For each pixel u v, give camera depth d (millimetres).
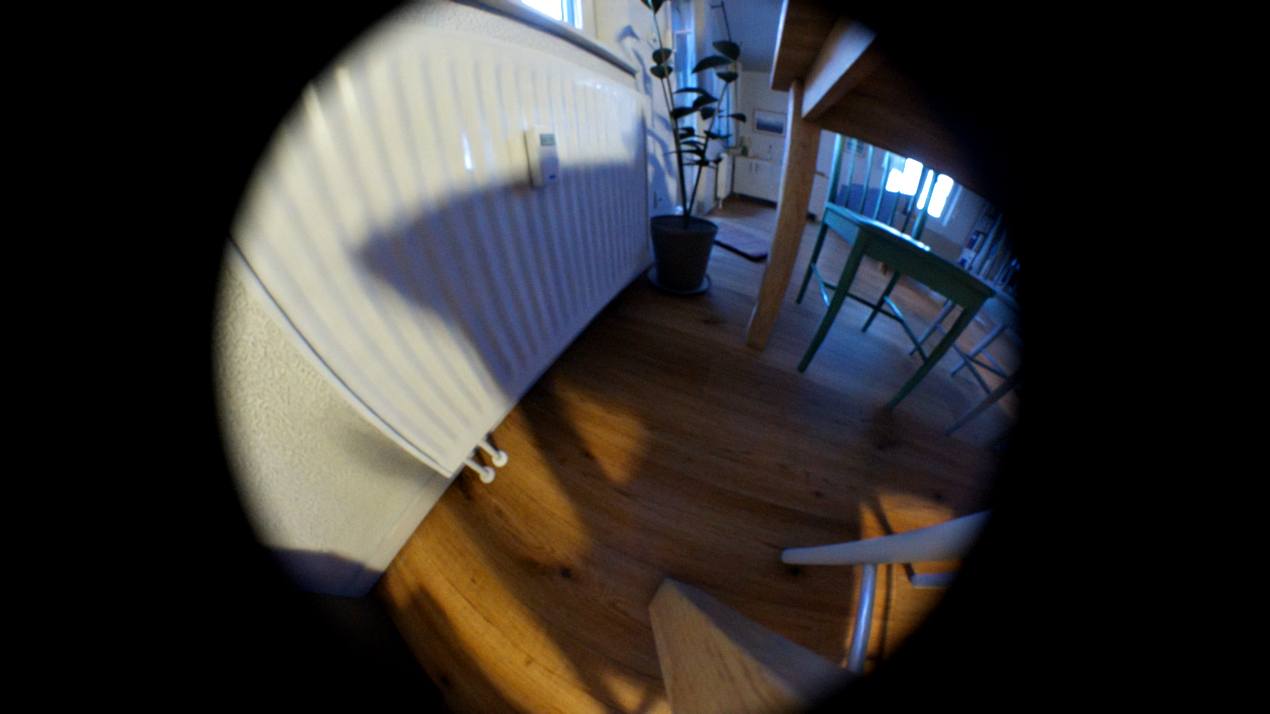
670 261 804
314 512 120
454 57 88
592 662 162
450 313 248
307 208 62
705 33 703
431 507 345
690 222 837
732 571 262
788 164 301
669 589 206
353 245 113
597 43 264
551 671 145
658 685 127
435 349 237
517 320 361
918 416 351
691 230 747
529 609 228
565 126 268
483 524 341
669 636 108
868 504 261
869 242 276
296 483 104
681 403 539
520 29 155
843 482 319
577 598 251
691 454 446
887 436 352
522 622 208
